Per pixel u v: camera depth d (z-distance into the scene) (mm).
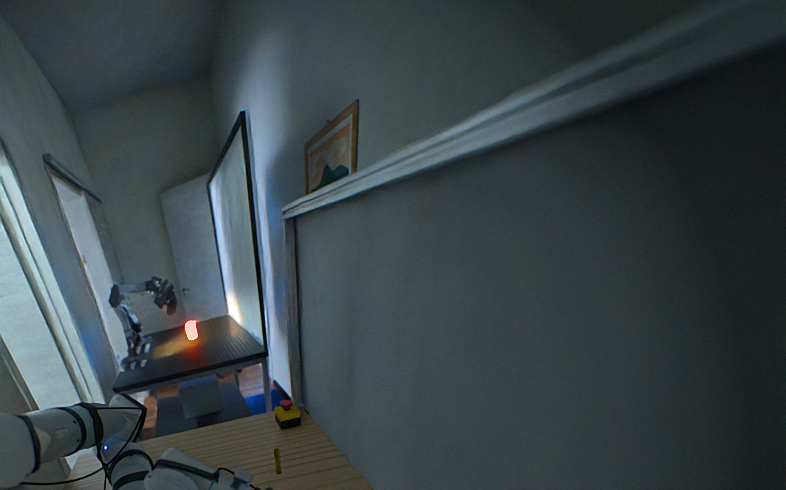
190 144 3574
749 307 199
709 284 214
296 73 1584
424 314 474
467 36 763
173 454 619
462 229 381
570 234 280
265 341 1708
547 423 330
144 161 3624
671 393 241
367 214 550
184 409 2697
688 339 228
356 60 1150
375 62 1064
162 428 2681
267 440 1020
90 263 3293
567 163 272
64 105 3170
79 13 2160
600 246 261
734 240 201
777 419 198
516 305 339
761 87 181
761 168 187
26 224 1764
